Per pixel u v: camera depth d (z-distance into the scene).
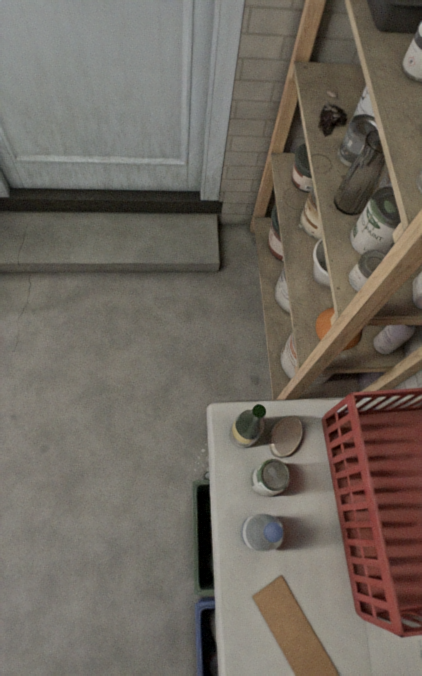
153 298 1.966
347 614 0.913
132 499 1.645
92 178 1.896
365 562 0.853
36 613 1.482
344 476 0.939
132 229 1.998
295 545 0.953
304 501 0.989
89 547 1.571
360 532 0.971
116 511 1.624
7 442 1.678
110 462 1.687
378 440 1.053
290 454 1.024
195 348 1.895
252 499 0.980
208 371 1.862
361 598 0.880
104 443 1.711
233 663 0.862
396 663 0.887
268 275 1.928
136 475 1.678
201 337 1.917
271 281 1.918
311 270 1.508
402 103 0.838
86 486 1.646
